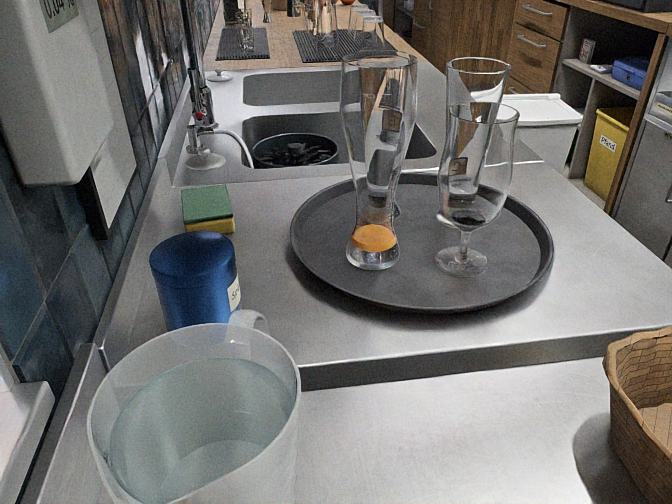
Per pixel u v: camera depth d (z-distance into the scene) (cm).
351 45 162.5
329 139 106.1
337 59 149.8
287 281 61.8
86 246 47.5
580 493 39.3
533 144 210.4
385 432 44.0
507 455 42.0
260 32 183.0
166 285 48.4
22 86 32.1
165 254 50.4
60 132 34.0
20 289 34.8
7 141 33.8
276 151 109.4
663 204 196.9
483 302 55.5
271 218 74.3
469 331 54.3
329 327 55.0
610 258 65.4
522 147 95.6
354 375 52.0
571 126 207.6
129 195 63.5
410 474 40.7
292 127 113.7
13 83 31.9
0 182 33.7
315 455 42.1
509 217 73.6
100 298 50.0
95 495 38.4
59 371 39.6
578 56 259.9
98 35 51.7
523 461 41.6
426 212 74.9
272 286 61.0
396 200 78.0
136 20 74.7
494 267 63.4
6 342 32.6
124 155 57.3
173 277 47.5
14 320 33.7
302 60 149.5
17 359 34.0
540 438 43.4
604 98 241.7
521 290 57.2
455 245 67.6
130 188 63.8
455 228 71.1
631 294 59.3
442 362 52.9
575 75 265.2
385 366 52.0
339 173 86.7
